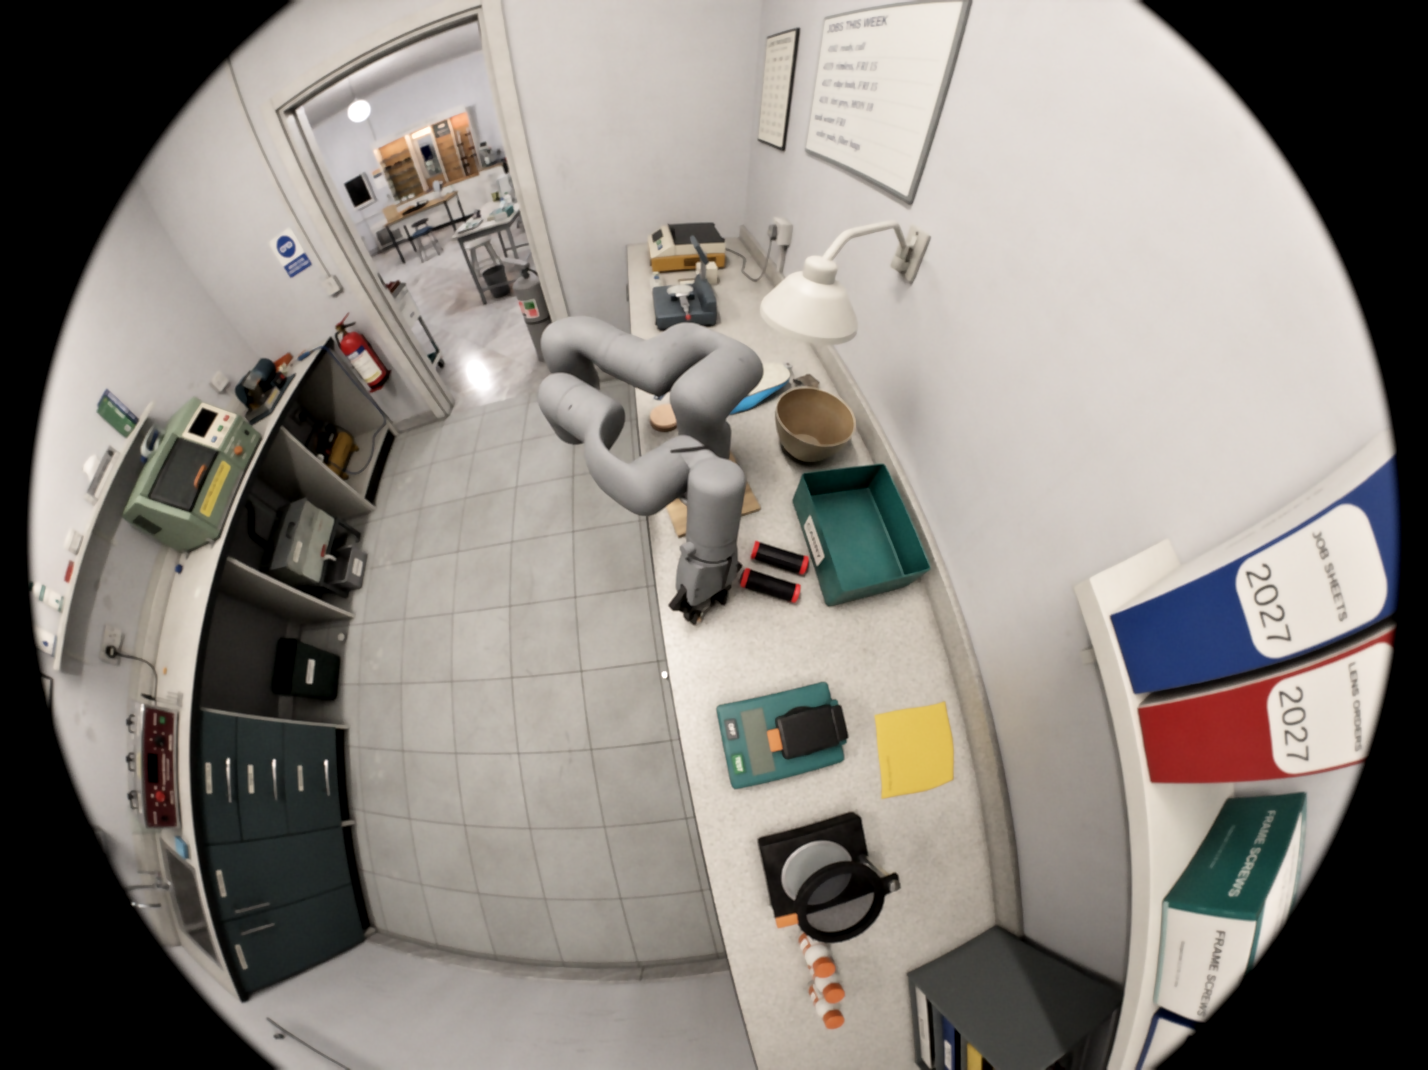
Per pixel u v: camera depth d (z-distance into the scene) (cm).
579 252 140.1
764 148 95.2
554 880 103.6
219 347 73.7
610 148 98.1
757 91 80.8
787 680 64.5
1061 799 35.3
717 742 59.4
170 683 40.0
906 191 46.5
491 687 137.5
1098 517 32.4
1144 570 20.6
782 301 42.0
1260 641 6.5
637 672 144.8
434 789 114.2
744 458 85.3
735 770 53.1
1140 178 11.6
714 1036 50.6
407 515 172.1
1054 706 40.0
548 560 164.2
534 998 63.1
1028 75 14.1
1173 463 20.9
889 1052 26.2
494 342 240.4
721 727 56.8
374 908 79.4
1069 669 37.8
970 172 32.8
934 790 54.5
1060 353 32.7
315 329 113.6
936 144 35.2
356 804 102.9
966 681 60.1
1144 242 15.4
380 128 234.0
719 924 44.0
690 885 107.0
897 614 70.2
